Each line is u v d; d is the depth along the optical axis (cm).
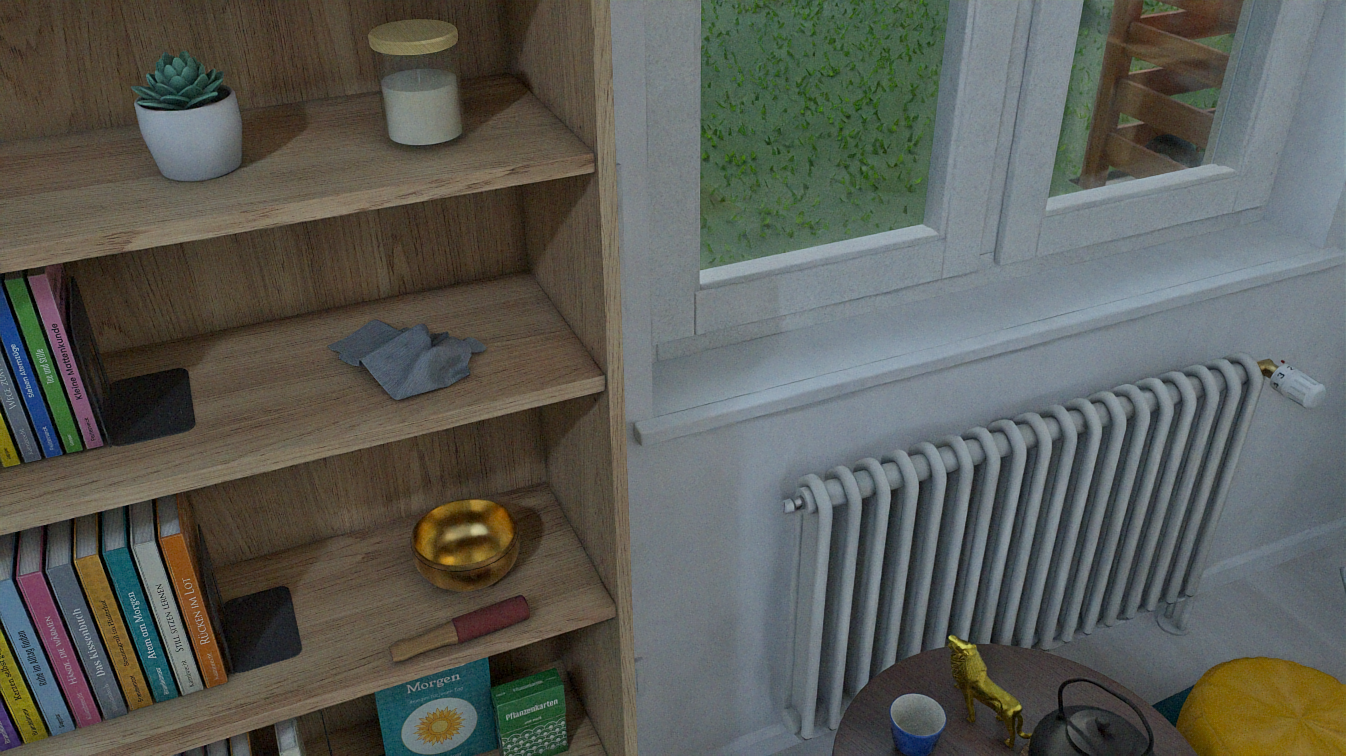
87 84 108.1
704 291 166.7
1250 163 200.9
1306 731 182.2
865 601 181.4
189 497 133.8
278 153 104.2
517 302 129.9
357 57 116.9
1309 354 218.0
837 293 176.9
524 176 102.1
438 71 106.5
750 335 176.7
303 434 108.1
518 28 117.9
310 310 128.4
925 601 186.2
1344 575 222.8
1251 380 194.8
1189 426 192.0
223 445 106.7
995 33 164.7
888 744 160.8
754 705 201.7
